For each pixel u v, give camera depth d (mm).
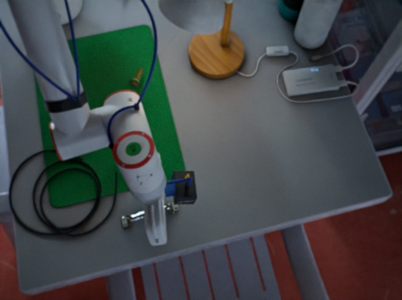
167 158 1119
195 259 1328
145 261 1030
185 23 908
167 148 1130
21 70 1214
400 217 1803
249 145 1138
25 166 1112
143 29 1264
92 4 1299
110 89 1191
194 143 1138
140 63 1222
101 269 1020
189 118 1165
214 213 1071
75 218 1064
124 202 1079
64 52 821
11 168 1109
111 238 1047
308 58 1236
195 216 1068
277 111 1174
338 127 1159
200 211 1073
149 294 1288
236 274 1319
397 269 1726
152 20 781
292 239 1130
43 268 1020
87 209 1072
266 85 1203
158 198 958
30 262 1025
